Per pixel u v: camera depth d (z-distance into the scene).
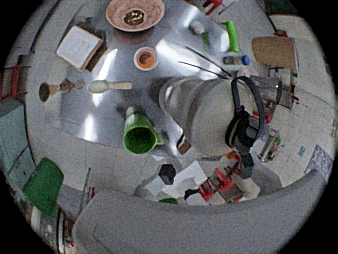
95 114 0.284
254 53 1.194
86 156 1.062
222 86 0.121
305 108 0.841
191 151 0.463
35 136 0.673
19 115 0.355
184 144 0.419
